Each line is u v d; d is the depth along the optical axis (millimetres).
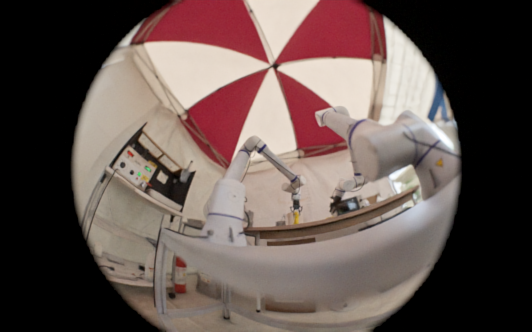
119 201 379
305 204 1502
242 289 79
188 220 976
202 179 1660
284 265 81
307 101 1692
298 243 645
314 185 1624
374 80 810
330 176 1610
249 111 1967
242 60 1261
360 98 1224
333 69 1081
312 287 56
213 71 1176
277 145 2185
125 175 326
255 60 1366
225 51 1045
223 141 2099
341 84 1218
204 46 839
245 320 240
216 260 120
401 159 154
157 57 569
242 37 853
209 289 487
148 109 792
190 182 855
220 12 371
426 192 95
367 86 995
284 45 1093
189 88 1189
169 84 983
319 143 2046
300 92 1653
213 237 308
